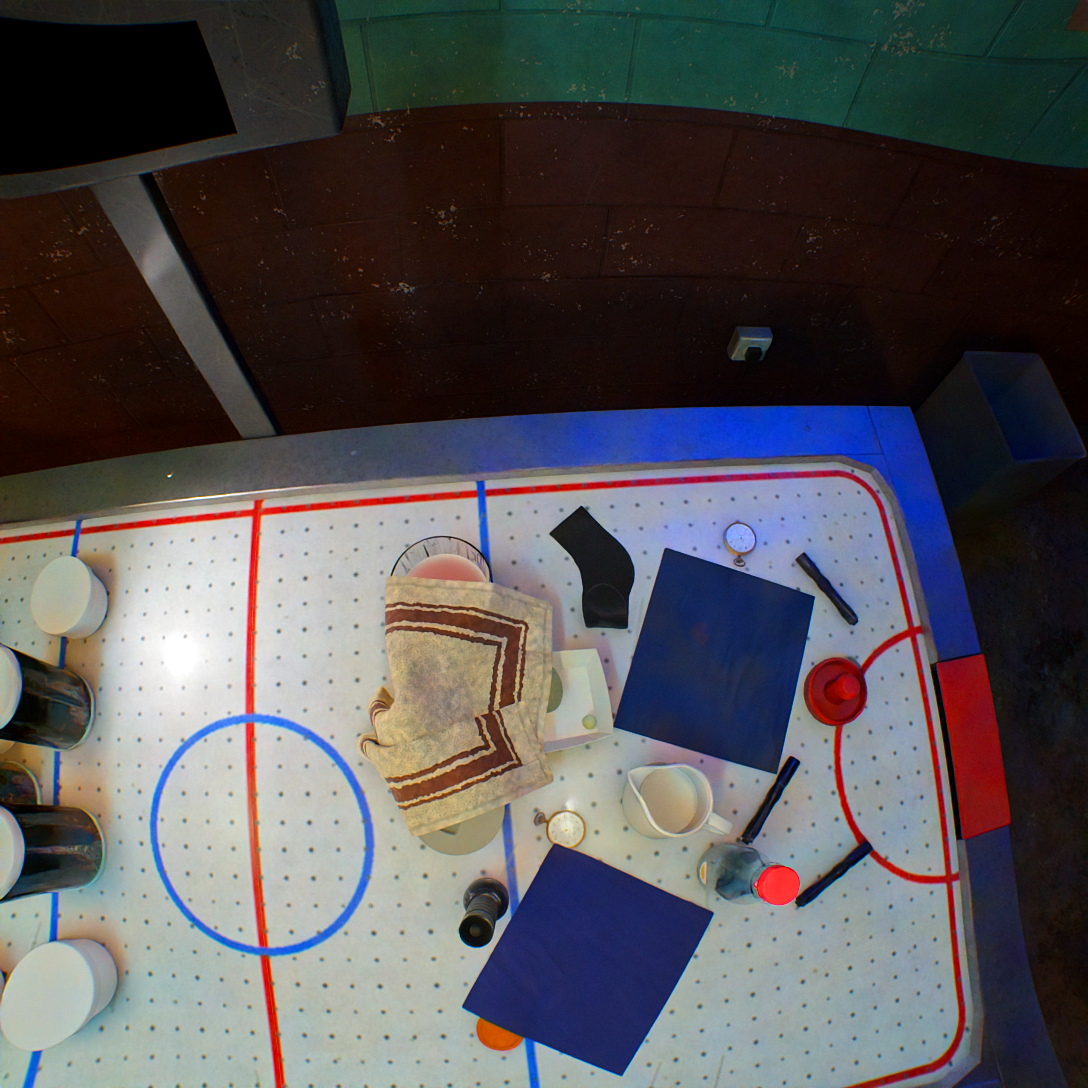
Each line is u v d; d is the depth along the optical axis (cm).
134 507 91.2
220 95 41.4
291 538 92.8
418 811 71.2
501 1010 71.6
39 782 77.3
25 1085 64.2
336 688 85.8
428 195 108.7
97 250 102.8
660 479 98.9
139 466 93.3
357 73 82.3
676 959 75.3
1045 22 78.5
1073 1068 132.5
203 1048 66.9
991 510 168.2
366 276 126.1
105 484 92.0
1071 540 189.2
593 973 74.4
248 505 94.2
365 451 95.7
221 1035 67.8
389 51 79.6
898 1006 72.6
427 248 121.3
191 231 105.2
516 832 80.7
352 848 78.7
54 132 41.0
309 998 70.9
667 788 82.7
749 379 174.7
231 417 89.9
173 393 150.5
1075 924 144.7
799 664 89.8
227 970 71.2
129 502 91.1
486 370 161.6
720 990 74.0
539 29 79.0
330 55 41.3
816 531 97.3
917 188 108.9
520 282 133.6
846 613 91.3
